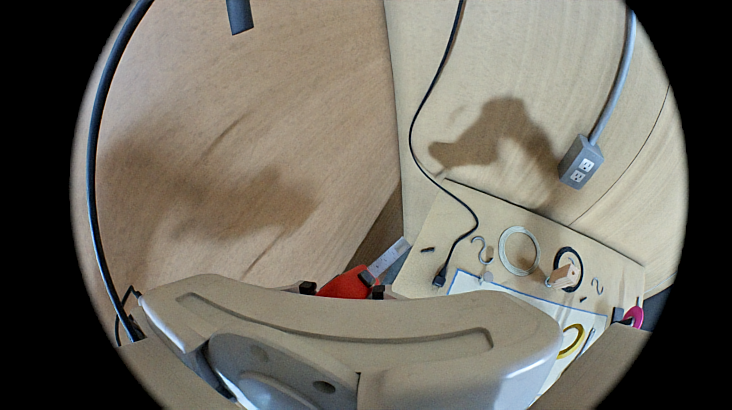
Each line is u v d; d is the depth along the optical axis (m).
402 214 0.982
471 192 0.539
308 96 0.233
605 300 0.198
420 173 0.654
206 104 0.118
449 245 0.455
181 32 0.055
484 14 0.194
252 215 0.217
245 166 0.188
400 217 0.966
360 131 0.381
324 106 0.268
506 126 0.347
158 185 0.092
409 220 1.016
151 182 0.084
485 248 0.431
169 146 0.096
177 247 0.119
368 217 0.583
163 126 0.084
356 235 0.549
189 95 0.098
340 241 0.472
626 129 0.122
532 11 0.135
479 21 0.210
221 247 0.179
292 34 0.163
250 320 0.054
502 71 0.263
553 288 0.312
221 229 0.176
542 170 0.360
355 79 0.302
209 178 0.148
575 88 0.180
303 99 0.228
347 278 0.121
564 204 0.371
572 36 0.115
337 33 0.218
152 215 0.088
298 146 0.254
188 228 0.133
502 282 0.368
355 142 0.380
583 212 0.333
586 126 0.208
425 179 0.665
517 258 0.393
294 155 0.253
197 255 0.146
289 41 0.165
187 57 0.076
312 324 0.059
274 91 0.184
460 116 0.401
